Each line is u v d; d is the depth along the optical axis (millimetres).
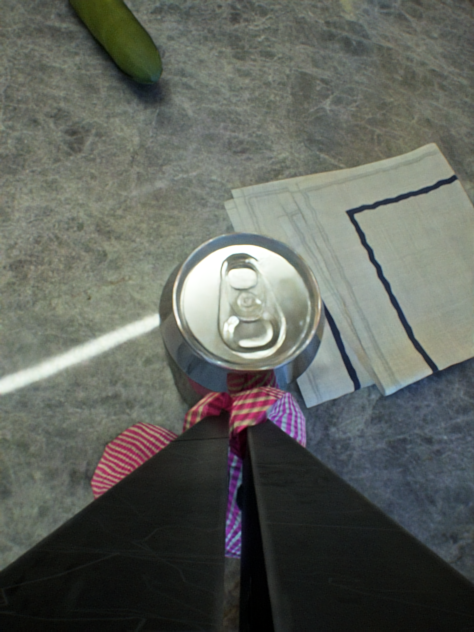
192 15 363
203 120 327
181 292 150
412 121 353
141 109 324
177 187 304
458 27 400
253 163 319
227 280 150
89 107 319
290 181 315
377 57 373
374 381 269
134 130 316
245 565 74
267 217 302
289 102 344
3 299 263
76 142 307
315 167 325
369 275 294
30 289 267
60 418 244
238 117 332
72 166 300
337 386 267
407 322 286
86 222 287
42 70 325
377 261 299
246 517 80
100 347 260
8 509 226
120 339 263
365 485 251
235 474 119
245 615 67
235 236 154
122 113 320
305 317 150
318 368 270
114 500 55
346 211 310
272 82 349
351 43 375
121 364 258
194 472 67
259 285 151
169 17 359
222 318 147
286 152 326
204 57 349
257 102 340
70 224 285
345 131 341
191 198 303
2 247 274
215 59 350
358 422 263
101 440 242
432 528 248
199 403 113
